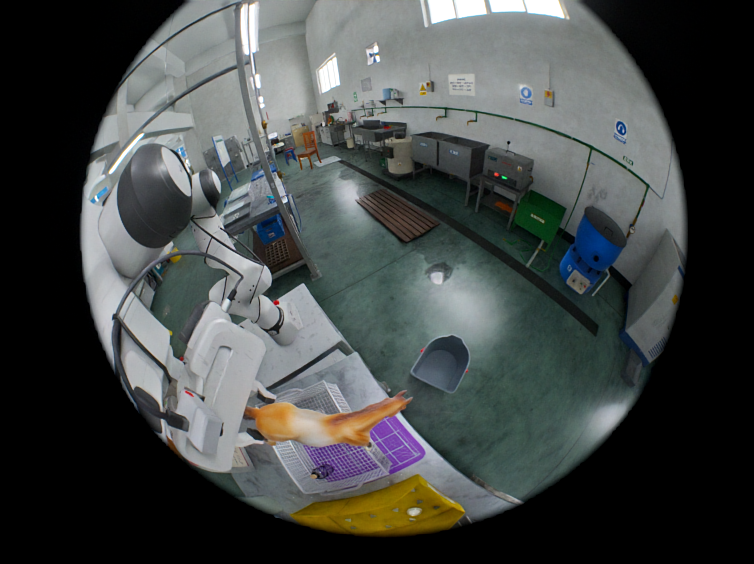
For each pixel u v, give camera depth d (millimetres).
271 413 108
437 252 1951
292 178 4417
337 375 452
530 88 1315
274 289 1753
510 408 680
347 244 2205
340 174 4060
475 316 1335
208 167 5757
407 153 3198
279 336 610
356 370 464
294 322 705
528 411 598
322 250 2167
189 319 92
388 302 1562
